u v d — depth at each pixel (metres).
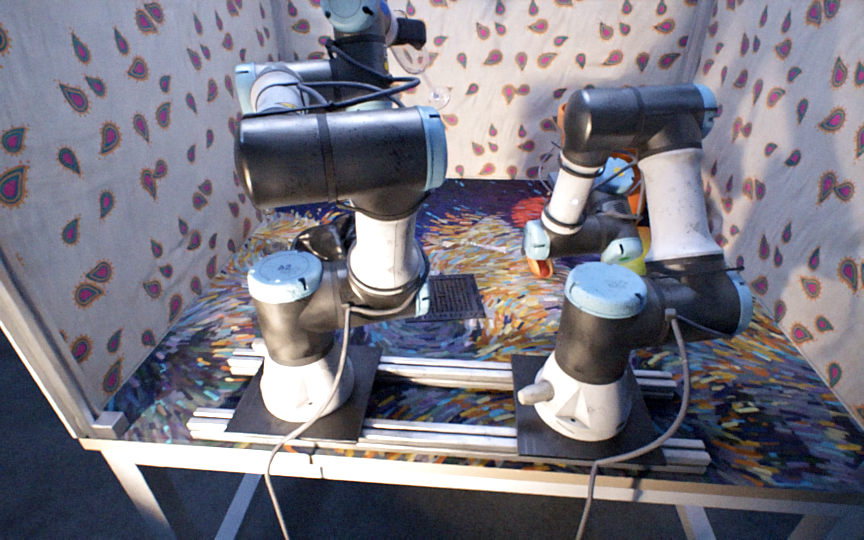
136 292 0.762
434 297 0.928
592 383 0.576
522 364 0.720
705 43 1.160
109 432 0.646
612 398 0.585
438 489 1.342
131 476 0.717
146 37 0.762
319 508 1.298
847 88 0.709
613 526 1.250
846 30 0.715
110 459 0.697
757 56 0.941
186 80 0.871
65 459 1.436
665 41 1.202
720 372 0.751
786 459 0.619
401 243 0.501
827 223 0.738
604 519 1.266
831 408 0.689
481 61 1.265
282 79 0.517
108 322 0.705
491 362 0.732
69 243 0.632
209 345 0.816
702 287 0.548
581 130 0.565
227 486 1.356
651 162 0.585
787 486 0.587
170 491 0.788
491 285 0.961
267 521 1.269
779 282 0.847
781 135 0.858
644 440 0.603
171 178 0.839
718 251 0.555
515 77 1.279
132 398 0.717
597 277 0.551
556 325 0.853
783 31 0.864
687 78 1.223
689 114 0.567
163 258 0.826
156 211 0.803
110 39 0.688
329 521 1.268
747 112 0.969
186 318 0.880
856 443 0.638
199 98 0.914
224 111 1.006
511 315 0.878
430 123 0.400
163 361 0.784
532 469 0.610
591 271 0.562
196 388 0.733
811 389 0.720
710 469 0.608
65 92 0.616
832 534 0.643
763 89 0.917
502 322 0.861
